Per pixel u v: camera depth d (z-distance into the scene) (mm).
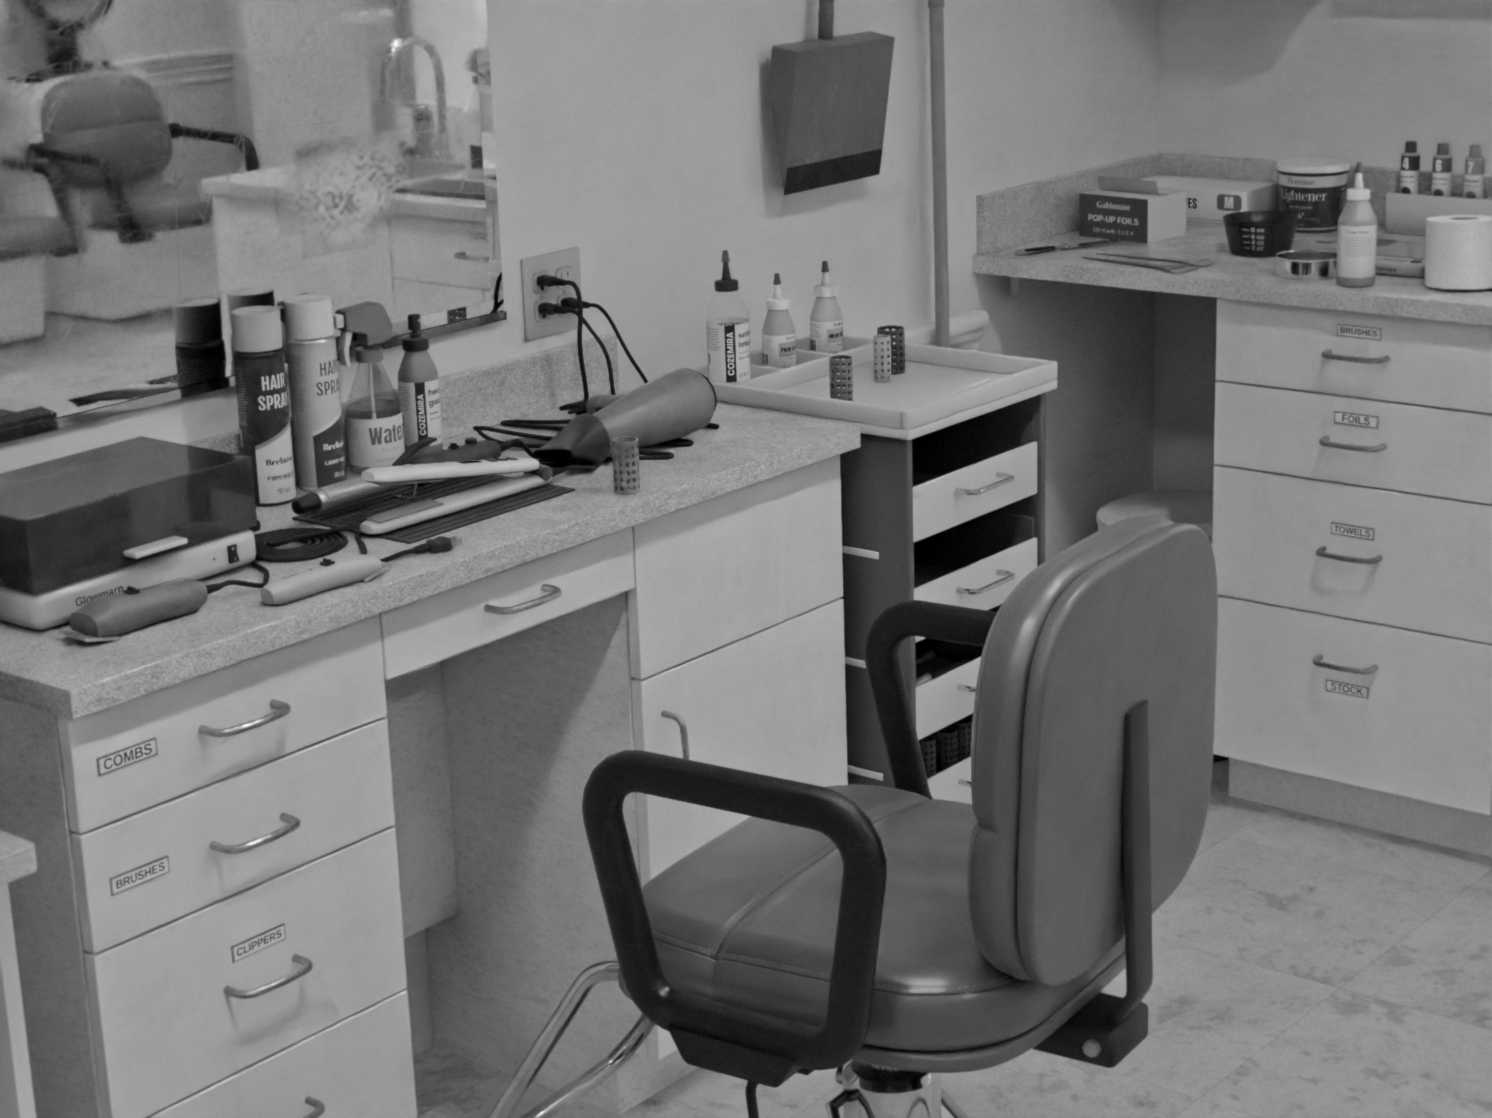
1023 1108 3444
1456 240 3945
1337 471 4114
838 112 3971
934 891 2695
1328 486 4131
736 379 3682
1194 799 2741
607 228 3698
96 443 3061
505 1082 3560
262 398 3134
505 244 3542
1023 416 3738
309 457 3224
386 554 2955
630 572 3195
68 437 3028
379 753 2906
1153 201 4475
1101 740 2509
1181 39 4759
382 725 2903
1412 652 4107
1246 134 4722
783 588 3444
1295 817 4375
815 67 3891
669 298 3826
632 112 3702
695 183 3833
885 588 3551
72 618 2681
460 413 3494
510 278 3560
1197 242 4474
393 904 2959
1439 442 3993
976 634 2959
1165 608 2593
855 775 3665
